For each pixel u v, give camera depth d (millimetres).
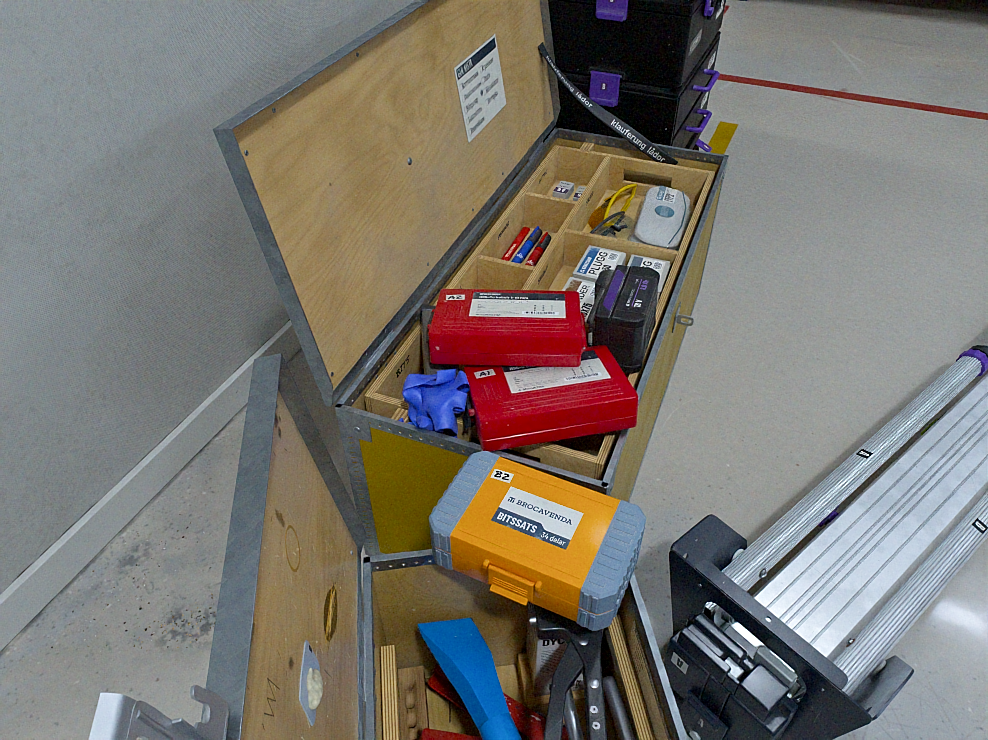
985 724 851
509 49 1159
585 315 1001
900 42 2523
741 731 766
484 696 705
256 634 428
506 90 1166
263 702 418
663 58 1415
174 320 1057
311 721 484
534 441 784
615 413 786
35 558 947
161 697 880
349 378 859
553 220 1236
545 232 1251
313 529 585
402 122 903
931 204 1720
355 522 692
